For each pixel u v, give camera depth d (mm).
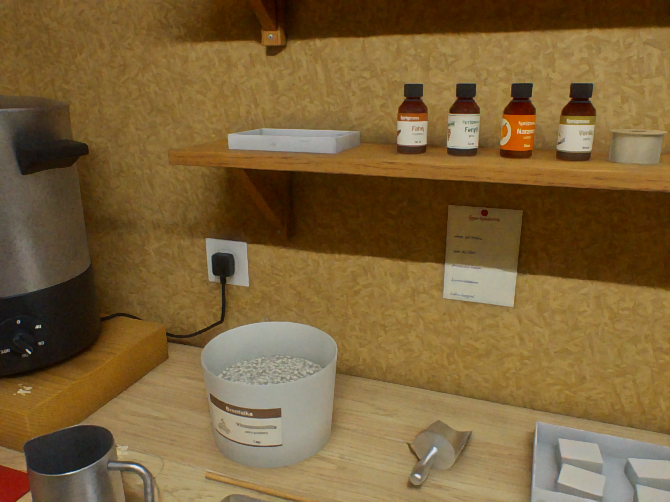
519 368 856
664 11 663
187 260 1023
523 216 789
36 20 989
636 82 694
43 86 1026
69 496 550
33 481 551
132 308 1106
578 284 789
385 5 773
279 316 987
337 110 841
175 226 1011
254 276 981
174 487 703
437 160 655
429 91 785
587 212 758
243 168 732
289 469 734
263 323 865
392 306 902
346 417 846
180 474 726
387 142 828
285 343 873
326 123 853
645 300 764
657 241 737
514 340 846
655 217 730
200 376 964
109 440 617
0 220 749
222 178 947
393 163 657
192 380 952
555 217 774
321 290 941
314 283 942
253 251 967
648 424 811
